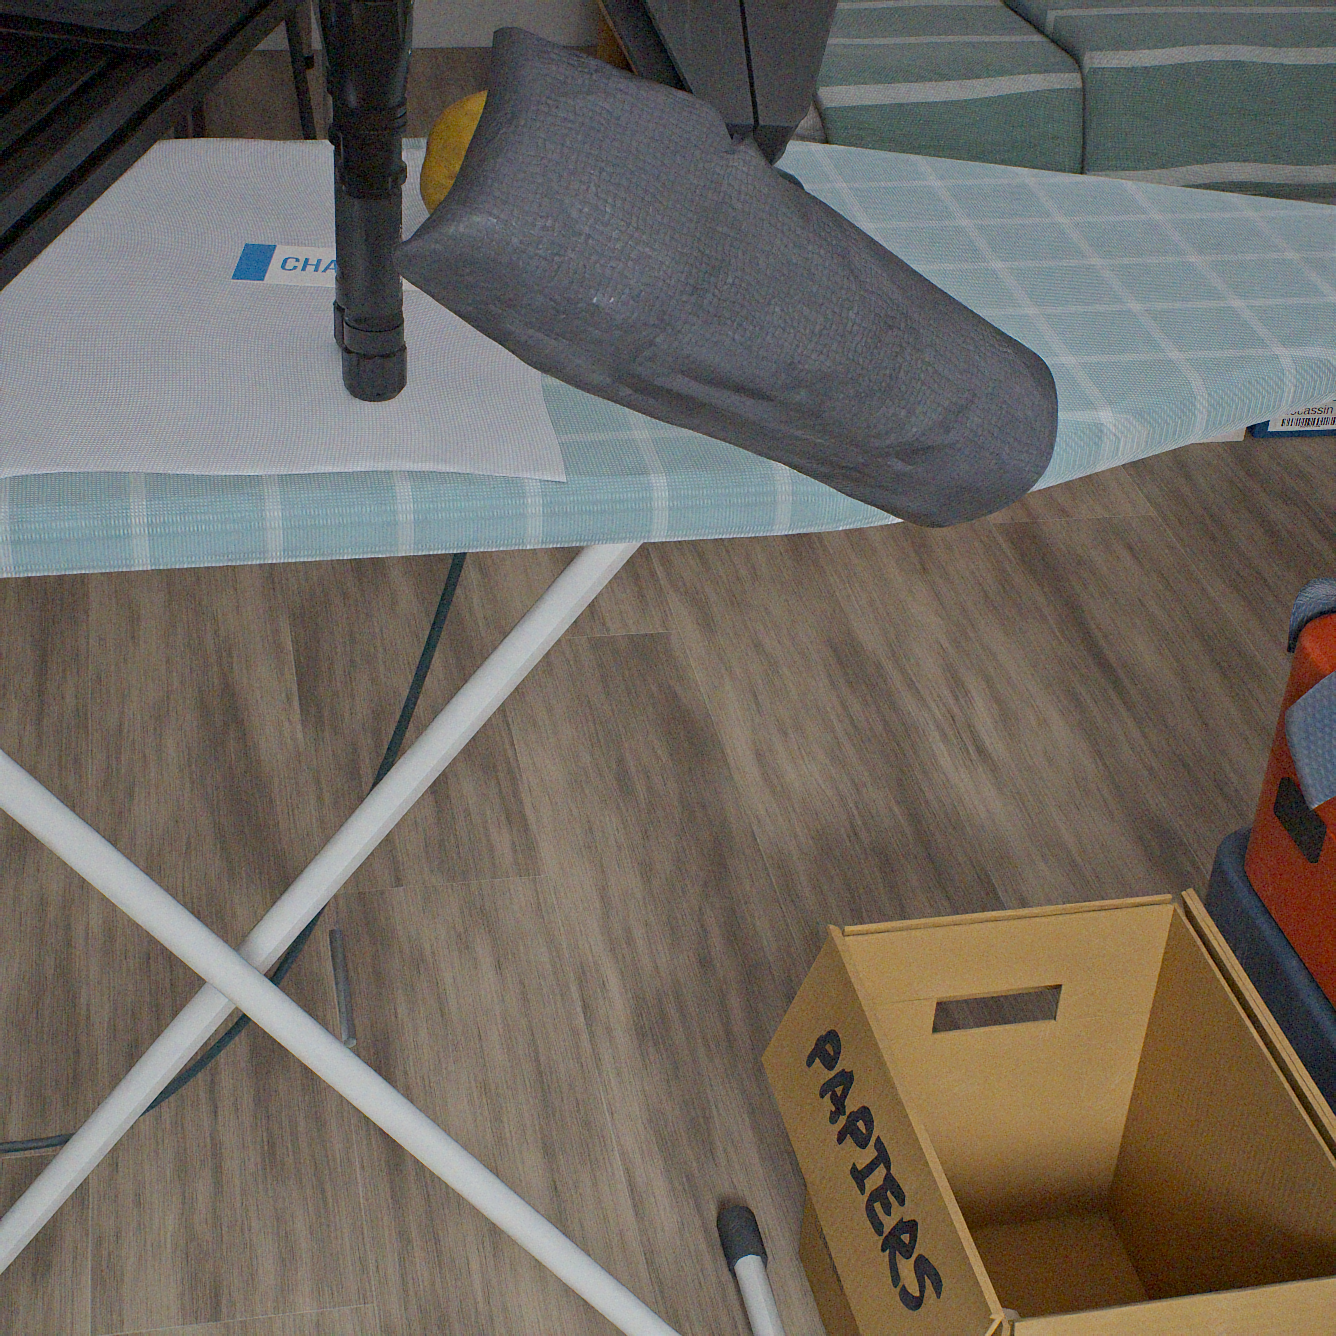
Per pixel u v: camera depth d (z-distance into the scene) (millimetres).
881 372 690
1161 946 1620
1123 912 1594
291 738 2217
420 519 911
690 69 652
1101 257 1132
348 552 914
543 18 3816
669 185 631
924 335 699
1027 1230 1745
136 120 1165
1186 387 1023
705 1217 1746
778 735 2265
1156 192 1204
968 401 716
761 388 672
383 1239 1712
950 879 2095
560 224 617
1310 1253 1443
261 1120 1804
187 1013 1306
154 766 2169
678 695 2312
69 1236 1698
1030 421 737
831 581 2505
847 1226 1450
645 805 2161
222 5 1223
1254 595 2528
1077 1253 1729
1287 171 2501
